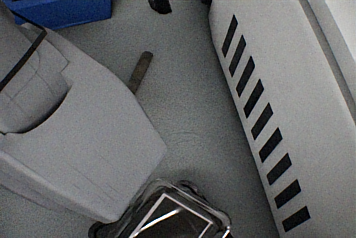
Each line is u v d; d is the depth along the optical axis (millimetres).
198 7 541
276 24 340
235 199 453
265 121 400
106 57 504
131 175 294
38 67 270
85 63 289
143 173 300
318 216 335
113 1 535
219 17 460
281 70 349
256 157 441
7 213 428
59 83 283
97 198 277
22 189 322
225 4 434
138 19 527
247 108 436
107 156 283
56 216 432
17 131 264
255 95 410
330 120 293
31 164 258
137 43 514
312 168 331
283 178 387
